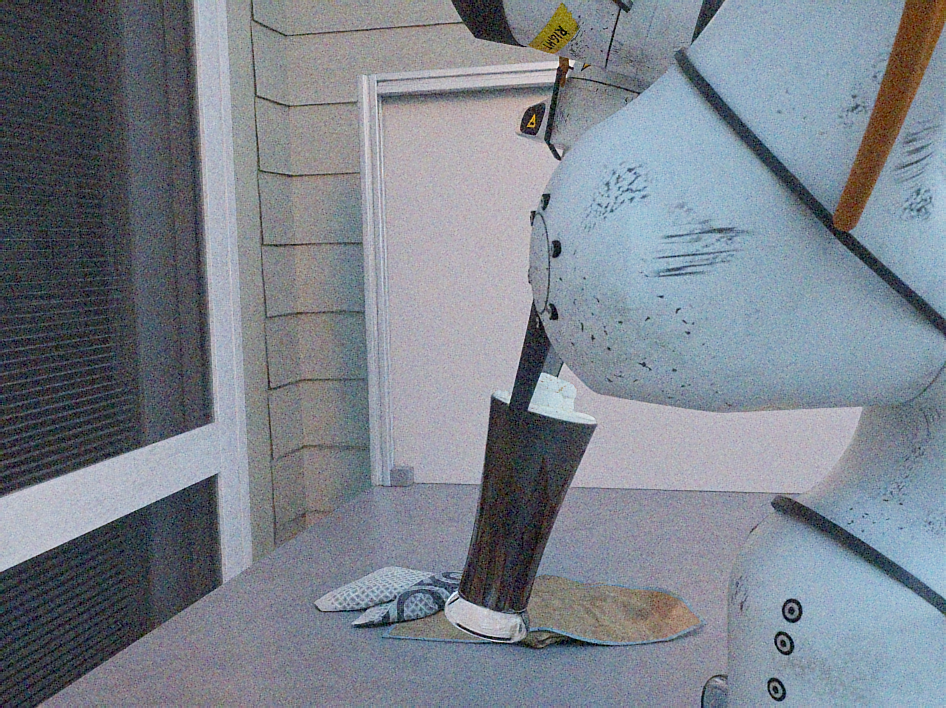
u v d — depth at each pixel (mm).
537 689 863
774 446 1510
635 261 330
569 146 726
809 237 320
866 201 288
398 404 1640
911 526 363
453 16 1891
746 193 320
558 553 1245
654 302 332
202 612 1071
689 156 328
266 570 1209
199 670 921
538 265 365
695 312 332
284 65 1960
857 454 422
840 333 338
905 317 338
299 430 2020
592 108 716
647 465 1556
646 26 619
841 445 1488
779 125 315
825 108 308
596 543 1283
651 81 661
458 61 1900
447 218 1591
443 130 1579
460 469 1626
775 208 319
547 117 763
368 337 1608
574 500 1504
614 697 844
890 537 364
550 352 822
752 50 322
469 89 1552
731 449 1525
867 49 300
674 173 329
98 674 918
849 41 302
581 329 350
